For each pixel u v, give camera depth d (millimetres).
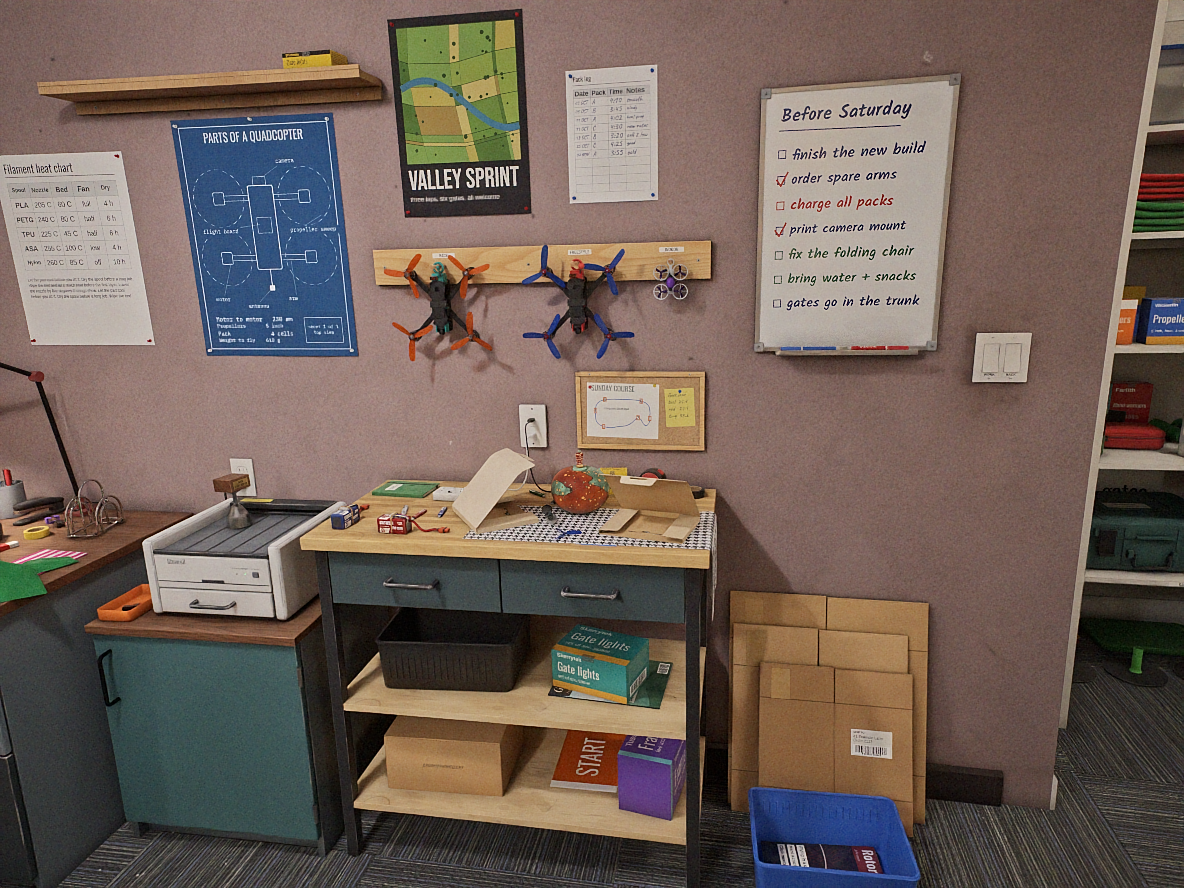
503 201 1969
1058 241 1766
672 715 1793
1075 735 2393
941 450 1920
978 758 2094
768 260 1879
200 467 2326
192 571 1890
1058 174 1736
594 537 1711
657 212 1909
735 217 1879
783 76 1788
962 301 1831
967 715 2071
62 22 2075
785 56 1778
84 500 2371
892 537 1994
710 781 2217
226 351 2215
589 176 1917
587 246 1941
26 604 1819
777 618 2081
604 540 1692
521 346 2054
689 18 1795
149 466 2357
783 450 1992
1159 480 2852
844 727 2029
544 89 1890
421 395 2140
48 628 1888
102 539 2145
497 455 1913
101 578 2035
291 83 1903
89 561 1992
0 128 2180
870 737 2016
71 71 2102
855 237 1832
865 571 2028
